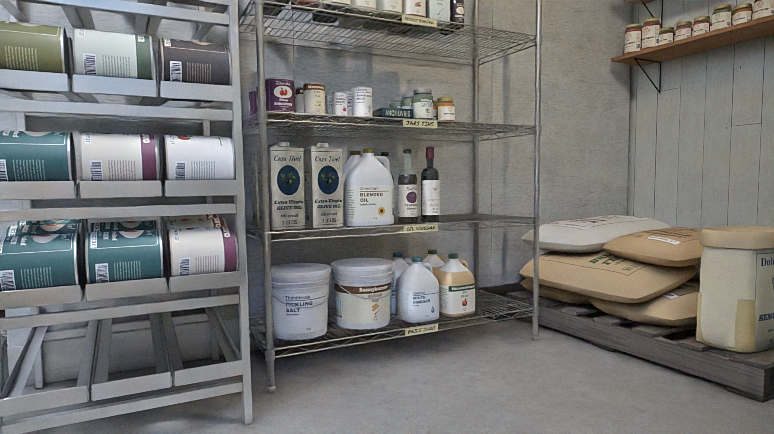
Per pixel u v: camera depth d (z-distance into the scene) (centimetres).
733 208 264.3
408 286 202.2
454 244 261.2
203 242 141.3
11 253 121.7
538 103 218.3
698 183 279.9
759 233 165.5
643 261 208.3
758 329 168.4
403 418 152.6
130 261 132.3
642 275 203.0
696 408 156.7
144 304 135.6
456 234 261.3
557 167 289.8
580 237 231.2
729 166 265.1
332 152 181.7
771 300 169.6
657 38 276.6
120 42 129.0
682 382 177.0
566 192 294.2
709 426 145.1
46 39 121.5
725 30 238.3
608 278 208.8
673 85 290.0
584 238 230.4
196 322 206.5
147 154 132.7
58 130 181.0
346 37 213.1
